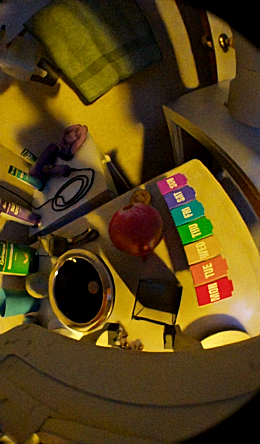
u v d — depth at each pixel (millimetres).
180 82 322
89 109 446
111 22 119
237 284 94
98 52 209
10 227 412
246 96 98
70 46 184
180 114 278
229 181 507
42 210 451
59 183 442
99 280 194
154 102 426
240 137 160
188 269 141
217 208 138
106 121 507
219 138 195
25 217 383
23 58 134
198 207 136
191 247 129
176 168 192
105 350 59
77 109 439
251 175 140
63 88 349
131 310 165
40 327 83
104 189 305
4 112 364
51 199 417
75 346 63
